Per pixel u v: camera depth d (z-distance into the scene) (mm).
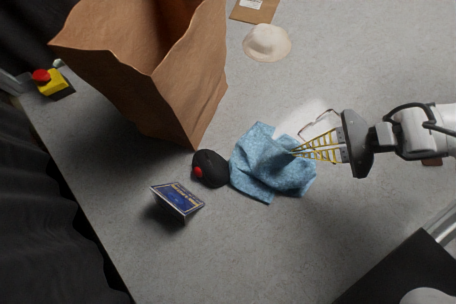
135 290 501
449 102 664
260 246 532
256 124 621
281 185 539
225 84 651
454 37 745
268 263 520
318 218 554
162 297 497
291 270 516
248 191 560
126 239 536
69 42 313
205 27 362
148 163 599
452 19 772
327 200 568
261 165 514
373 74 696
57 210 496
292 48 729
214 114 648
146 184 581
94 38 352
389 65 708
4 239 371
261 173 527
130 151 610
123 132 629
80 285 432
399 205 565
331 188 579
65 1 580
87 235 1249
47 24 600
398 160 604
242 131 631
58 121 639
